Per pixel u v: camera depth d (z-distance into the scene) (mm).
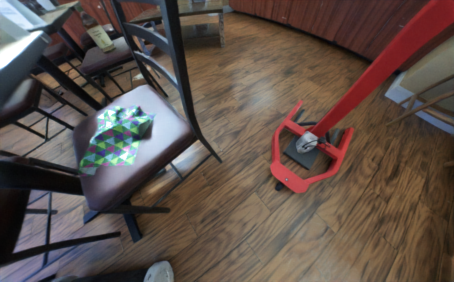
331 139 845
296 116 997
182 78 256
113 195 305
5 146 999
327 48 1603
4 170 267
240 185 748
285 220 640
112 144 361
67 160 885
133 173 328
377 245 537
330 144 764
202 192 737
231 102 1109
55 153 925
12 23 281
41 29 393
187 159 851
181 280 525
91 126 423
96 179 318
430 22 235
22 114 594
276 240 597
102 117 431
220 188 745
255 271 535
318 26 1565
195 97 1167
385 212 609
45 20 478
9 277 526
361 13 1151
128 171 329
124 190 319
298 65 1381
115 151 361
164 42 237
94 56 769
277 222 638
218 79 1294
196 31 1661
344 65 1374
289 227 622
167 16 169
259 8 2076
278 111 1032
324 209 652
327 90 1146
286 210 665
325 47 1619
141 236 608
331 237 581
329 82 1209
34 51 262
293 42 1705
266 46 1651
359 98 449
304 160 769
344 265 514
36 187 327
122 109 450
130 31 361
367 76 388
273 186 735
